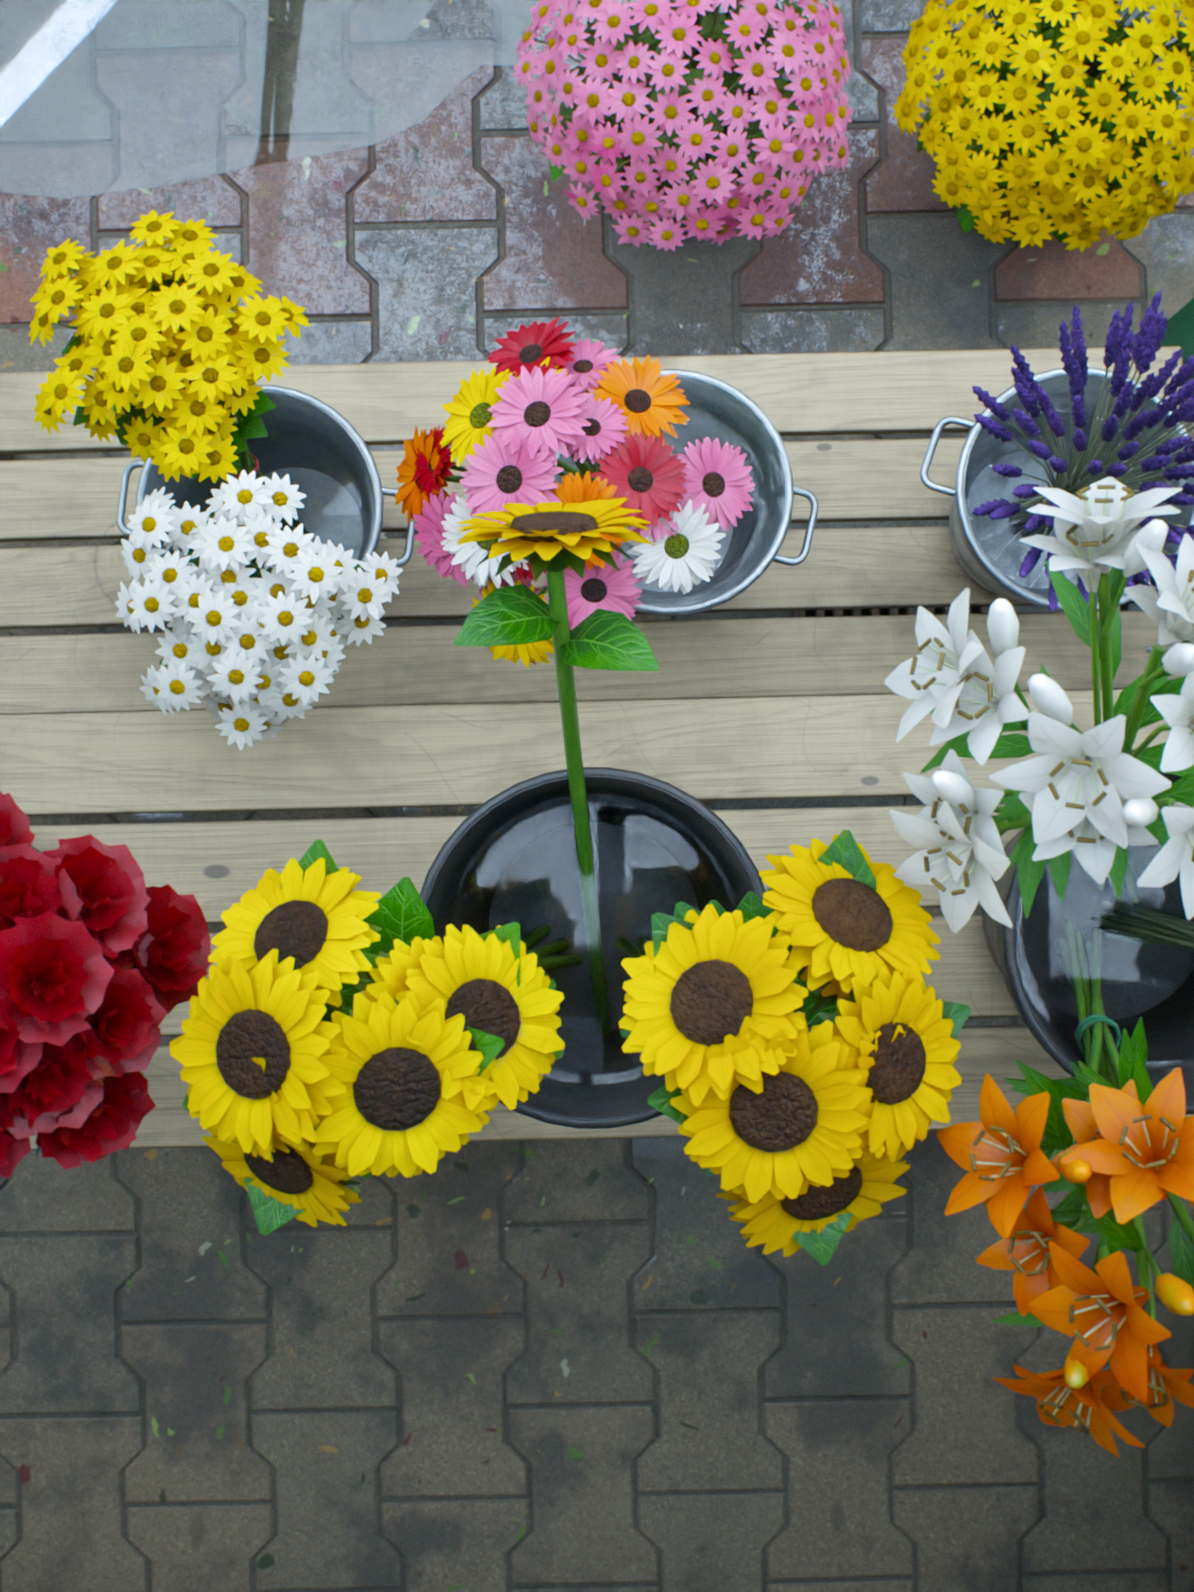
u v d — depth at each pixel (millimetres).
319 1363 2287
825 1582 2289
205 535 1515
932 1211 2287
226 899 1706
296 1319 2287
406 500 1632
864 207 2289
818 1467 2287
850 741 1706
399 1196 2287
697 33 2029
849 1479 2287
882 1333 2287
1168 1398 1115
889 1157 1145
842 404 1986
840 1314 2287
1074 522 1148
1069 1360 1094
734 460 1562
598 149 1968
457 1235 2287
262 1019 1115
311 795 1706
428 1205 2287
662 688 1986
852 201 2287
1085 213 1993
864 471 1986
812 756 1706
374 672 1986
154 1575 2287
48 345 2287
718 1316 2287
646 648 1280
